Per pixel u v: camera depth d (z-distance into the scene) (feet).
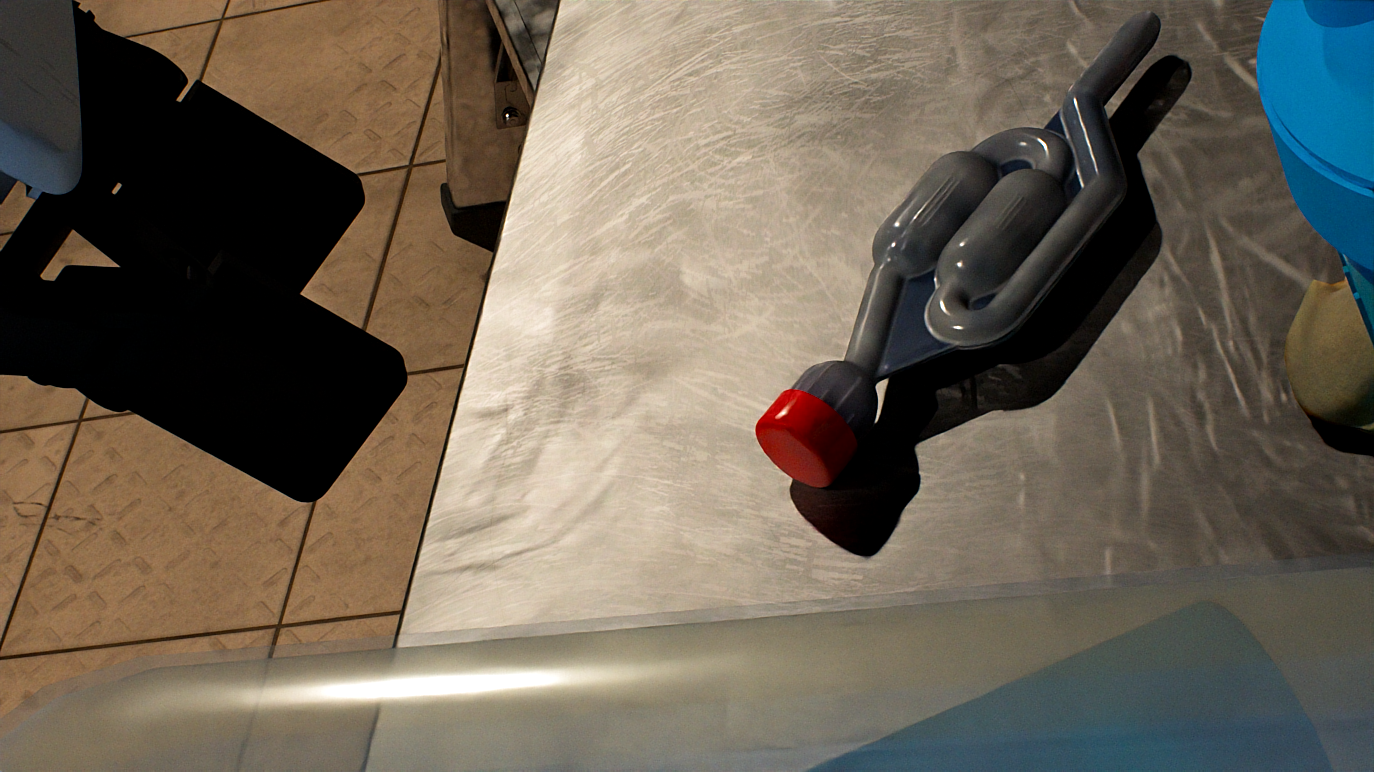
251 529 7.354
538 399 2.795
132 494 7.572
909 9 2.974
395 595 7.058
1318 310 2.507
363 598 7.085
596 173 2.970
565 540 2.671
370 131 8.186
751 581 2.571
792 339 2.738
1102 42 2.854
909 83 2.905
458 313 7.607
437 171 7.987
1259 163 2.689
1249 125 2.723
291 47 8.542
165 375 1.872
